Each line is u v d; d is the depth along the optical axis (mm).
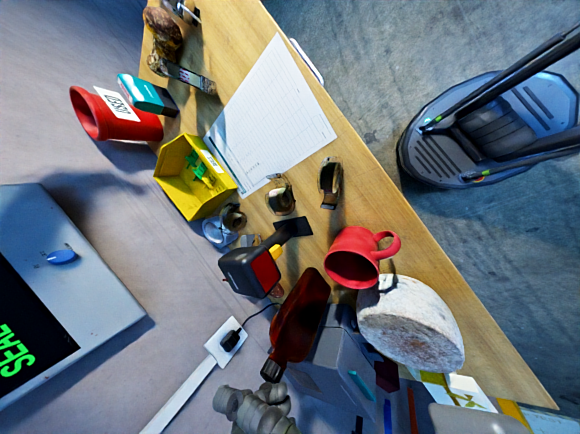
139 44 744
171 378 305
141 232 388
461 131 600
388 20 763
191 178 463
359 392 253
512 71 410
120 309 280
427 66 762
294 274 421
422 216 1010
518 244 854
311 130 260
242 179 375
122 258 342
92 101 320
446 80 752
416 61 772
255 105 288
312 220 328
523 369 251
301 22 918
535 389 254
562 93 497
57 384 230
